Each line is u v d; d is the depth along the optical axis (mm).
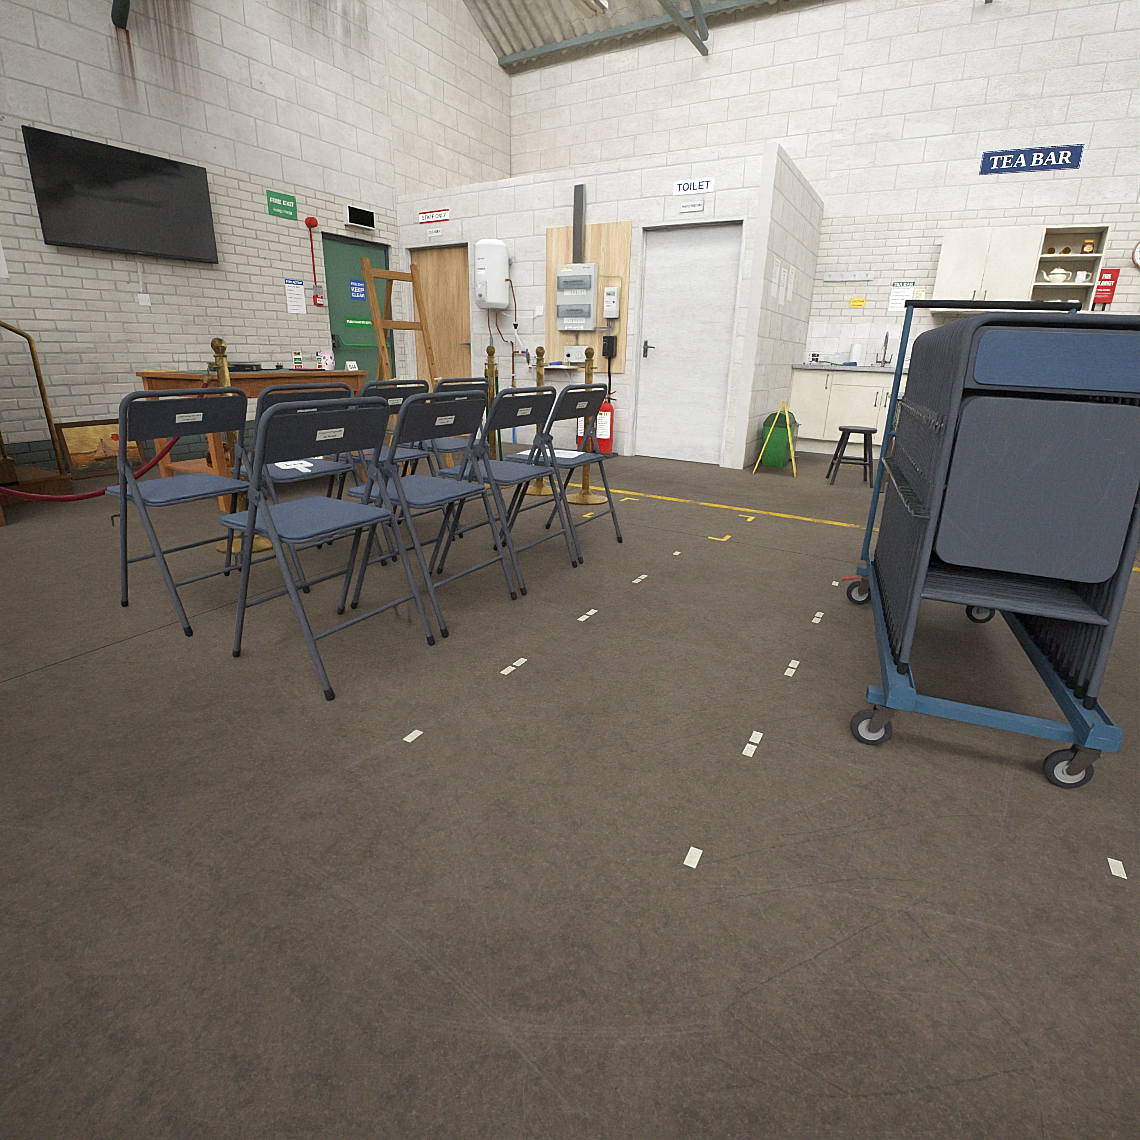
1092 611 1386
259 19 4887
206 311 5040
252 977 930
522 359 6229
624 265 5392
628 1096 791
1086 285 5196
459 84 6888
